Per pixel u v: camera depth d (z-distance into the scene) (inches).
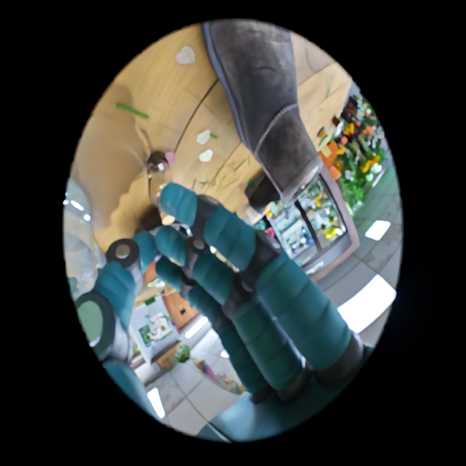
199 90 3.17
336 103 5.67
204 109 4.27
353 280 37.52
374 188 49.86
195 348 96.52
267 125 3.73
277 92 2.35
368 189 66.42
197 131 5.25
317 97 5.18
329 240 59.58
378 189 42.80
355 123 36.19
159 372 51.51
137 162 3.97
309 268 71.30
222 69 2.32
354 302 26.97
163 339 80.77
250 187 15.65
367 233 43.85
